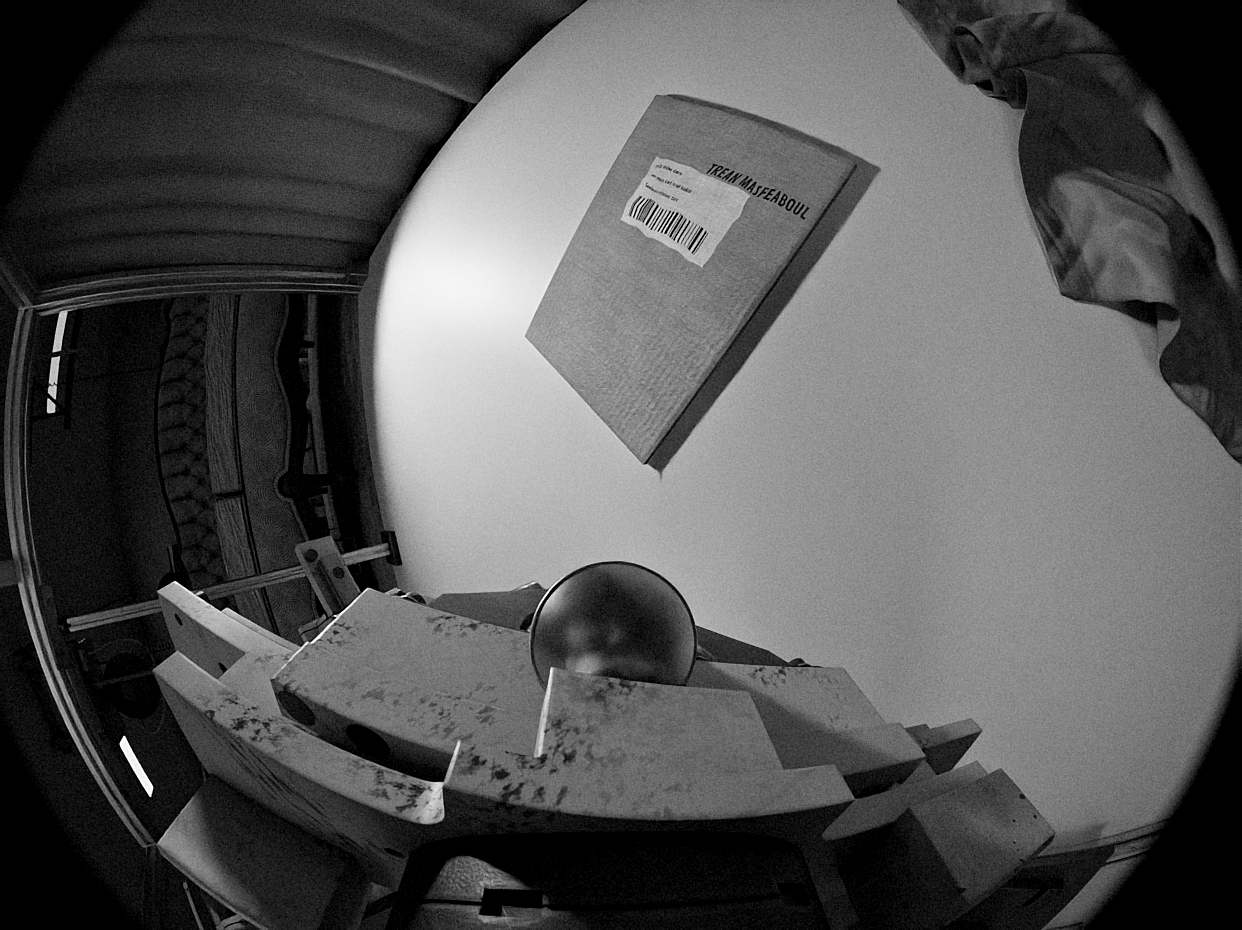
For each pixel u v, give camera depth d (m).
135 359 2.057
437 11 0.181
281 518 0.835
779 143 0.150
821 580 0.180
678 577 0.240
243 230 0.360
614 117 0.214
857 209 0.139
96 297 0.207
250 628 0.056
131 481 2.027
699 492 0.222
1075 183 0.054
